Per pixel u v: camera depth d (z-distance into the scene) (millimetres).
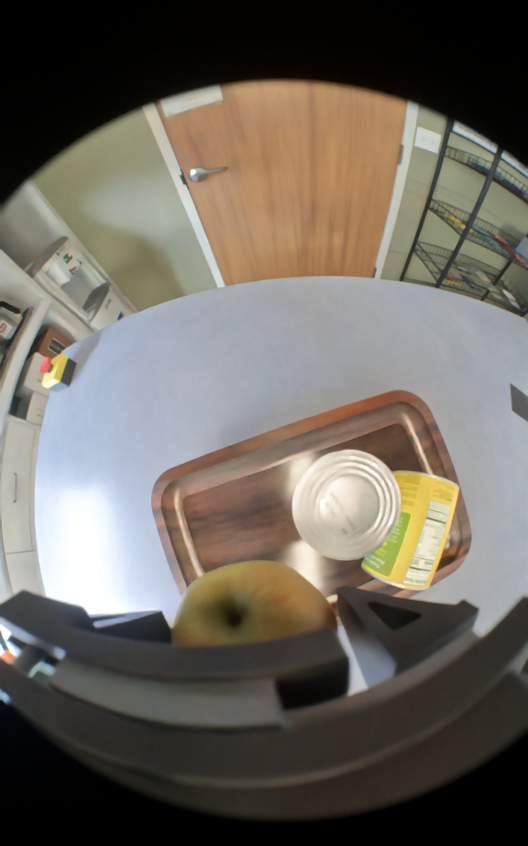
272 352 302
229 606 69
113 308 851
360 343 293
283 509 243
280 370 295
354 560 224
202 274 971
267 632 54
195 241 738
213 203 539
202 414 292
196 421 291
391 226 638
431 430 224
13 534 347
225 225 677
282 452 250
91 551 269
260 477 252
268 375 295
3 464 349
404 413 244
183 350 319
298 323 309
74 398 335
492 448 245
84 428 315
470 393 264
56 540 279
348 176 407
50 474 308
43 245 312
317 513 143
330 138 219
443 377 273
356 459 148
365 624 51
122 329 355
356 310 307
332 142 238
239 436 282
